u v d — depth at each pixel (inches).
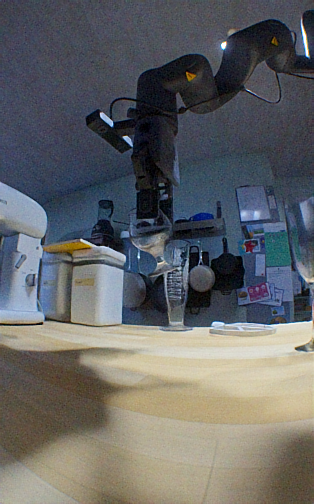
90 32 25.92
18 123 51.15
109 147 70.94
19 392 4.10
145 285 72.67
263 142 63.32
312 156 64.05
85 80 40.76
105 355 9.89
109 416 3.81
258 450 2.21
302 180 78.62
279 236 60.16
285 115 48.24
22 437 2.27
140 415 3.97
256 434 2.72
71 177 88.80
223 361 8.57
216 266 59.09
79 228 94.41
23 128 54.08
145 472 1.98
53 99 45.27
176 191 78.76
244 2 15.61
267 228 62.33
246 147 67.69
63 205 103.34
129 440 2.90
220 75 12.38
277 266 59.02
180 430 3.28
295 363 6.56
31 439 2.31
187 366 8.18
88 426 3.25
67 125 57.28
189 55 9.00
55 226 102.19
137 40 29.87
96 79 41.00
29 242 21.29
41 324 19.80
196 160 78.38
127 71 39.38
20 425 2.64
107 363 8.42
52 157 72.95
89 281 23.88
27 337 12.00
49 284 26.76
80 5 17.50
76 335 15.65
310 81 32.13
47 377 5.72
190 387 5.75
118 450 2.54
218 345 12.47
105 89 44.93
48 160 74.43
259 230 63.45
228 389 5.30
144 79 11.14
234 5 17.22
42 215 22.89
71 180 91.26
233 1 16.14
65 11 18.15
